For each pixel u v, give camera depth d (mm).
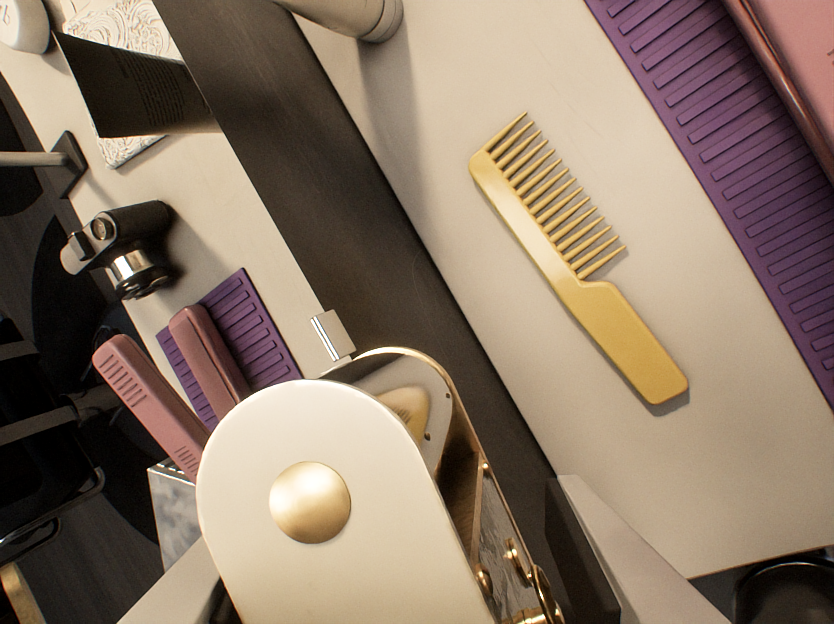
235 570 68
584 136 347
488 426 367
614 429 378
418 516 65
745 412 340
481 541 79
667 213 336
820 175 295
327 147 372
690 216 330
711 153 315
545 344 386
